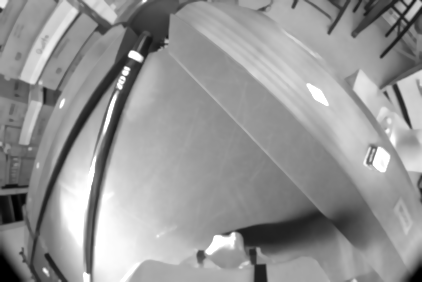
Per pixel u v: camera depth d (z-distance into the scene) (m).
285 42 0.165
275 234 0.150
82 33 0.715
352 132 0.126
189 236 0.169
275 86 0.156
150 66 0.244
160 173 0.199
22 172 0.674
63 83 0.808
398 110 0.595
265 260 0.107
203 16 0.198
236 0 0.846
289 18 1.051
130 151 0.216
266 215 0.160
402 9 0.570
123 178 0.208
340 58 0.895
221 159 0.189
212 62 0.176
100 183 0.214
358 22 0.918
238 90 0.162
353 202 0.105
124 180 0.207
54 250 0.196
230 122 0.197
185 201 0.183
